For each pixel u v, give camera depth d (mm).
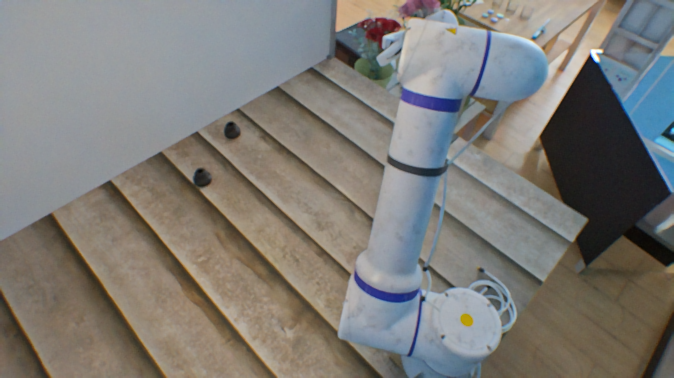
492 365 2016
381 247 898
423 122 783
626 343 2113
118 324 1183
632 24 2731
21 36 1041
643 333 2150
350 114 1770
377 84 2108
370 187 1531
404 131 809
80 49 1162
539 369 2015
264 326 1198
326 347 1170
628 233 1985
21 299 1214
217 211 1435
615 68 2254
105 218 1397
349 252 1360
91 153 1380
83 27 1134
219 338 1172
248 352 1152
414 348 938
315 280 1294
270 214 1437
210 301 1237
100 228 1372
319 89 1863
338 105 1802
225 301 1239
